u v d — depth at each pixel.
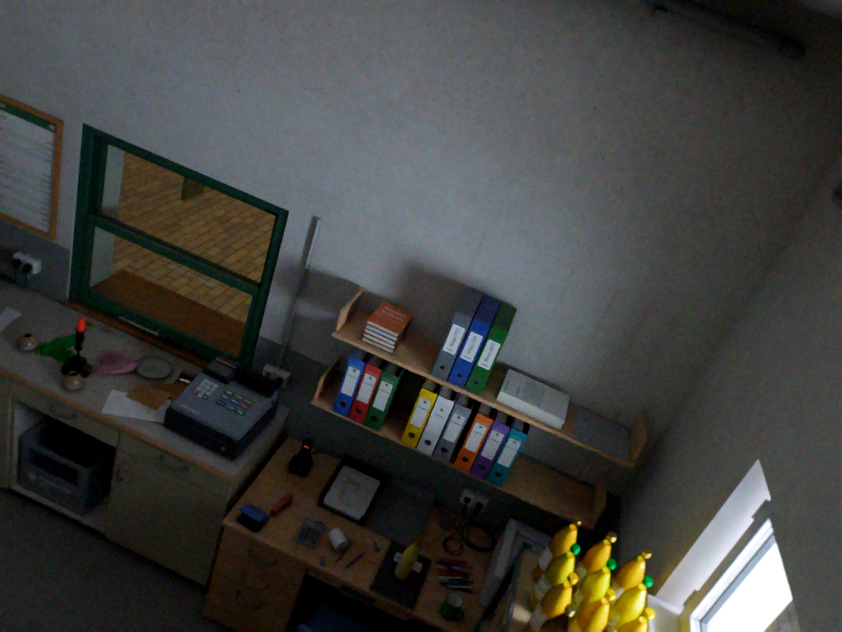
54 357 3.300
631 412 3.071
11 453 3.450
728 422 2.406
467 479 3.463
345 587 3.029
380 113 2.818
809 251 2.351
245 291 3.380
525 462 3.272
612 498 3.282
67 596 3.286
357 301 3.132
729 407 2.453
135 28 2.947
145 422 3.142
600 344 2.977
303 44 2.785
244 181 3.109
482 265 2.972
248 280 3.408
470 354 2.847
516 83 2.631
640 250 2.766
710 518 2.223
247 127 2.998
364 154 2.908
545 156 2.714
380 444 3.518
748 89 2.435
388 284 3.130
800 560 1.648
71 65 3.100
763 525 2.015
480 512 3.527
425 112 2.768
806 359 2.045
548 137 2.682
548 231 2.834
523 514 3.460
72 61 3.091
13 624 3.099
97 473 3.482
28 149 3.338
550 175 2.739
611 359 2.992
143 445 3.150
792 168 2.500
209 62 2.922
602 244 2.797
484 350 2.822
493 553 3.350
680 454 2.731
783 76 2.390
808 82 2.378
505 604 2.590
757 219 2.603
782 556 1.847
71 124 3.226
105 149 3.326
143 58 2.994
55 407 3.201
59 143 3.266
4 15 3.086
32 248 3.596
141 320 3.630
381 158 2.895
